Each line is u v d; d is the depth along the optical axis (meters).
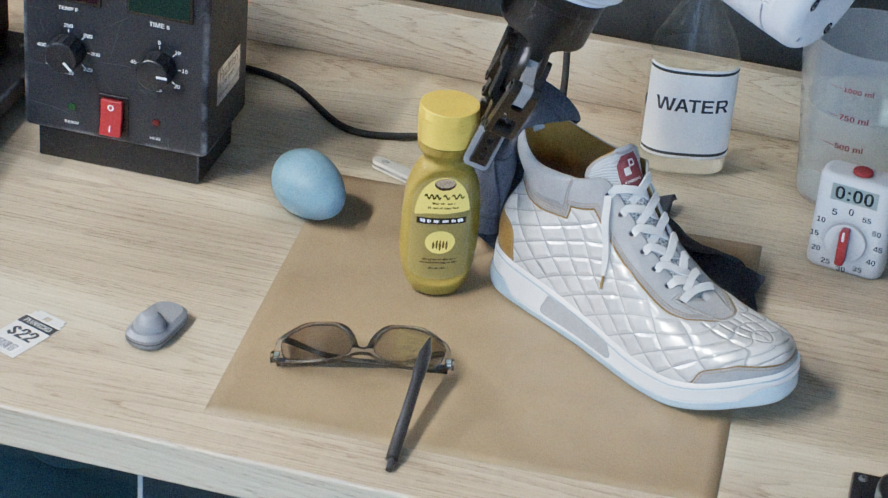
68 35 1.992
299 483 1.704
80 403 1.751
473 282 1.950
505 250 1.918
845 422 1.813
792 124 2.213
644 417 1.796
